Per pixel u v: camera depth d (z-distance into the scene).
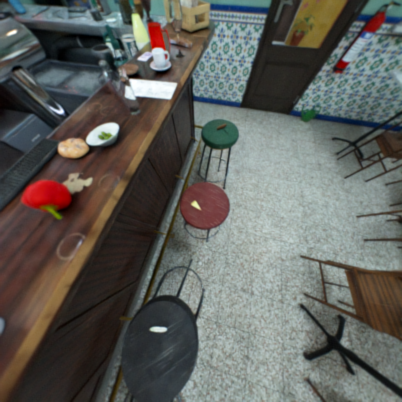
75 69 1.083
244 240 1.285
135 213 0.737
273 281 1.139
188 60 0.639
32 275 0.250
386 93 1.621
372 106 1.769
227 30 1.463
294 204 1.450
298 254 1.232
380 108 1.768
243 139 1.881
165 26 0.845
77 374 0.574
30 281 0.246
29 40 0.384
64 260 0.261
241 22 1.390
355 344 0.970
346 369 0.913
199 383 0.886
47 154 0.368
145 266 1.065
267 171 1.641
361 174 1.626
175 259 1.210
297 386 0.881
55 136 0.411
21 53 0.376
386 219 1.380
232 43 1.546
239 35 1.476
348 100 1.773
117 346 0.902
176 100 0.543
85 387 0.641
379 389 0.877
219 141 0.817
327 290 1.112
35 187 0.250
